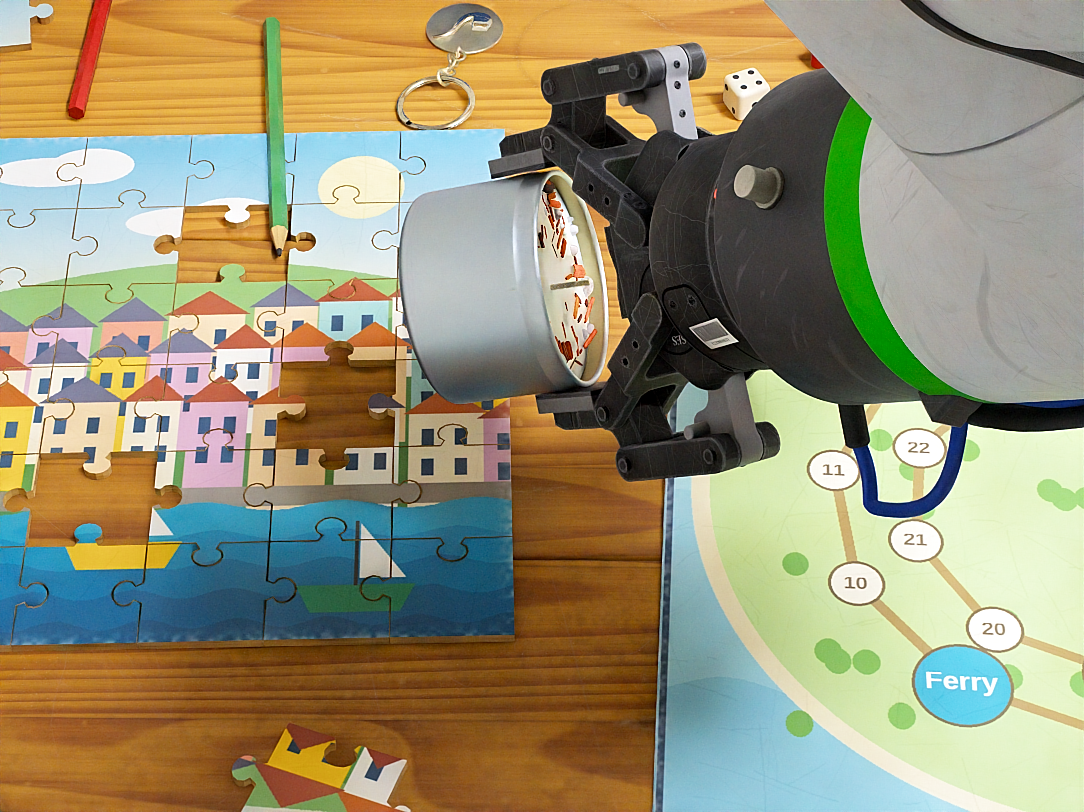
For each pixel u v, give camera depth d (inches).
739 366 28.87
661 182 29.68
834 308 25.36
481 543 34.51
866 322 24.99
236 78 41.58
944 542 34.58
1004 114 20.66
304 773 31.91
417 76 41.60
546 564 34.45
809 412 36.25
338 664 33.29
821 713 32.60
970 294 23.53
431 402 36.33
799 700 32.75
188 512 34.90
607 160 30.71
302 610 33.71
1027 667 33.10
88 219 39.01
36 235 38.76
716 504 35.06
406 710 32.77
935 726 32.46
